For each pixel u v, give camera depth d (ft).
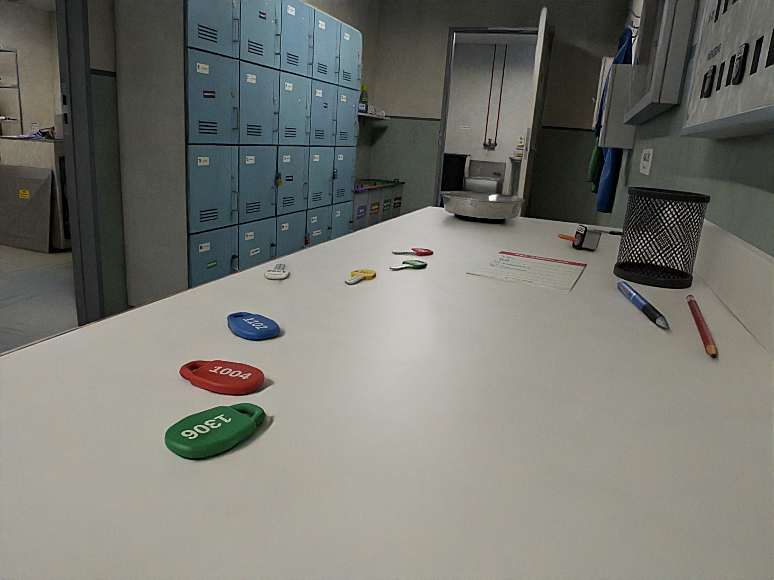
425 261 2.011
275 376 0.988
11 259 12.837
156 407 0.848
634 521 0.662
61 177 14.137
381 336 1.225
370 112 16.953
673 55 3.464
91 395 0.867
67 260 13.115
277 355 1.080
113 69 8.288
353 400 0.920
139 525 0.595
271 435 0.796
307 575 0.547
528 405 0.948
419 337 1.236
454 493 0.695
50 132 13.430
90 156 8.145
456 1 16.803
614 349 1.250
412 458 0.765
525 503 0.684
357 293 1.542
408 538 0.609
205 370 0.944
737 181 1.962
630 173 6.508
